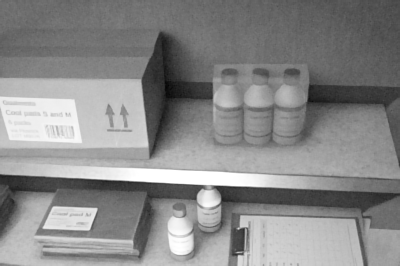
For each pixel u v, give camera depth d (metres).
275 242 1.327
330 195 1.407
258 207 1.437
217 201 1.308
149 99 1.042
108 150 1.076
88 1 1.146
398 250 1.504
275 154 1.078
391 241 1.485
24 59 1.047
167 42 1.184
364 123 1.153
